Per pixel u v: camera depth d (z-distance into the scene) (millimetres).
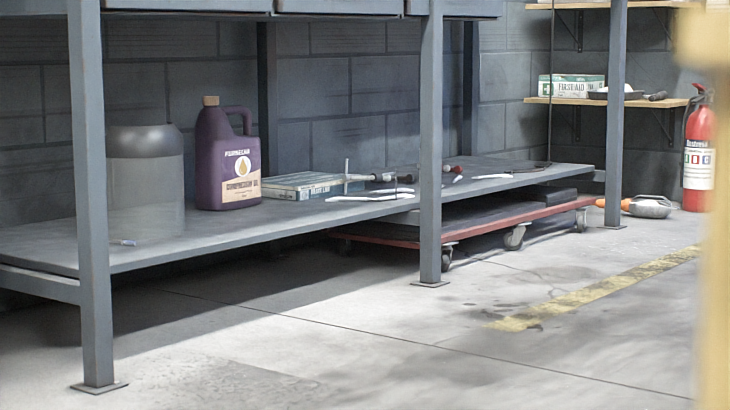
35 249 2373
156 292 2924
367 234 3228
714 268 269
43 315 2687
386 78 3847
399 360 2301
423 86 2918
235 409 2002
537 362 2283
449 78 4157
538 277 3086
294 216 2795
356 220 2825
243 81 3291
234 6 2315
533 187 3876
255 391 2103
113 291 2938
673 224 3942
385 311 2712
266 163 3310
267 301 2819
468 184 3385
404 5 2837
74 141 2054
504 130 4511
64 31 2771
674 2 4115
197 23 3125
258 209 2911
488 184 3383
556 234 3753
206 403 2036
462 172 3684
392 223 3260
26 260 2276
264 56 3262
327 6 2552
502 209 3515
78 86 2027
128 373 2220
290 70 3451
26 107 2705
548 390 2102
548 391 2096
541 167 3779
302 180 3187
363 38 3724
